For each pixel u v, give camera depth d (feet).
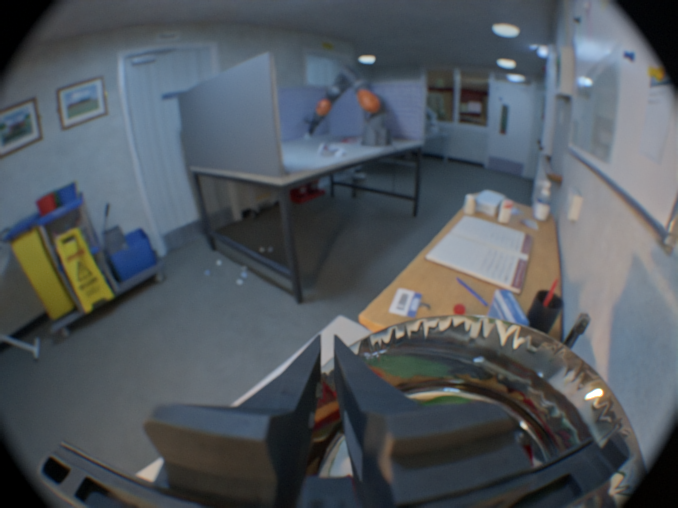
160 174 7.197
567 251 2.345
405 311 1.960
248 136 4.373
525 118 13.932
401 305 2.021
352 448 0.243
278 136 3.999
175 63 6.049
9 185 3.293
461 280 2.203
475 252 2.574
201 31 6.109
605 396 0.292
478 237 2.854
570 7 1.967
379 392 0.236
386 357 0.530
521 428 0.488
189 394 3.806
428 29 8.304
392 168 16.613
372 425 0.177
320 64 12.522
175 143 7.227
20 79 2.530
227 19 6.289
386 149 6.616
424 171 15.916
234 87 4.035
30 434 2.123
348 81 6.459
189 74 6.586
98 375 3.814
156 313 5.581
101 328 4.994
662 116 0.464
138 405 3.447
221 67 7.308
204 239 8.917
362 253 7.581
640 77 0.588
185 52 6.106
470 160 18.155
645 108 0.603
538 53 7.746
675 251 0.441
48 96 3.418
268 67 3.358
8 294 3.735
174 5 4.168
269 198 11.085
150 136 6.479
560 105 4.333
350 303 5.791
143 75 5.456
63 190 3.872
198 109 5.137
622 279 0.880
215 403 3.708
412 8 6.223
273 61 3.346
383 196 11.769
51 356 3.914
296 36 8.931
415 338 0.539
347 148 6.878
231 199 9.674
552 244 2.720
